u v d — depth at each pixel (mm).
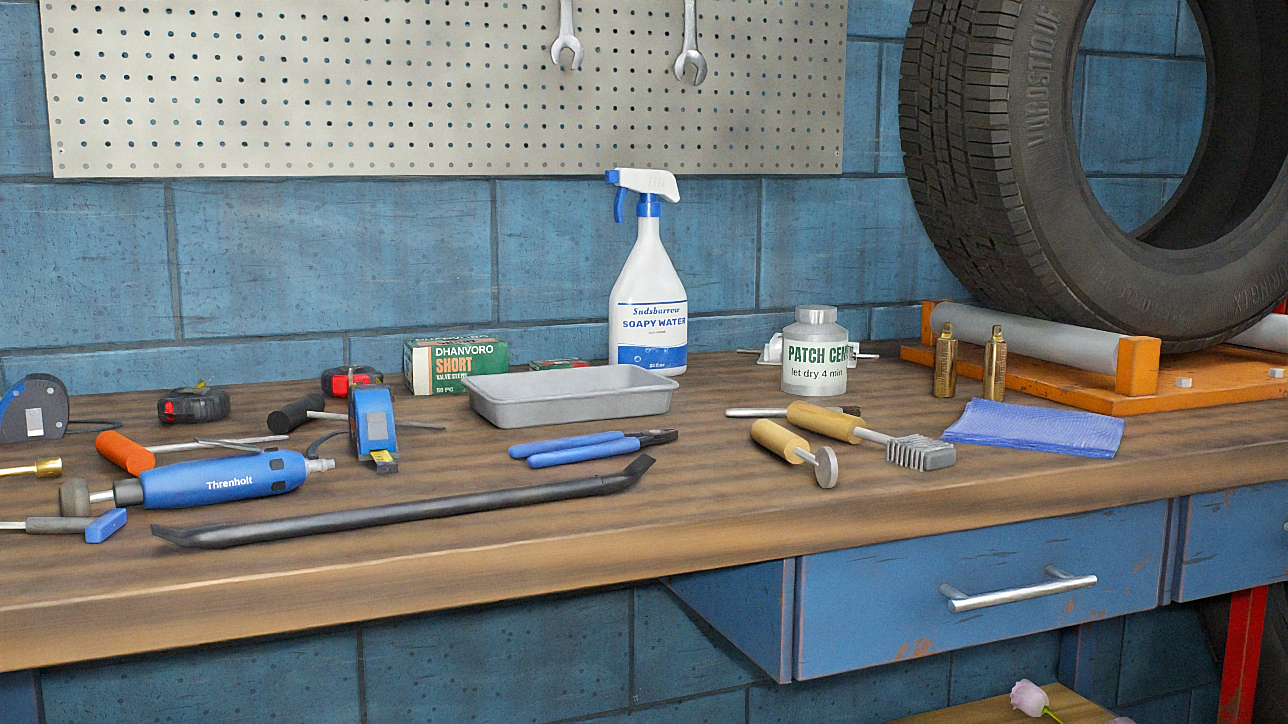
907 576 1021
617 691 1691
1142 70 1874
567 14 1433
